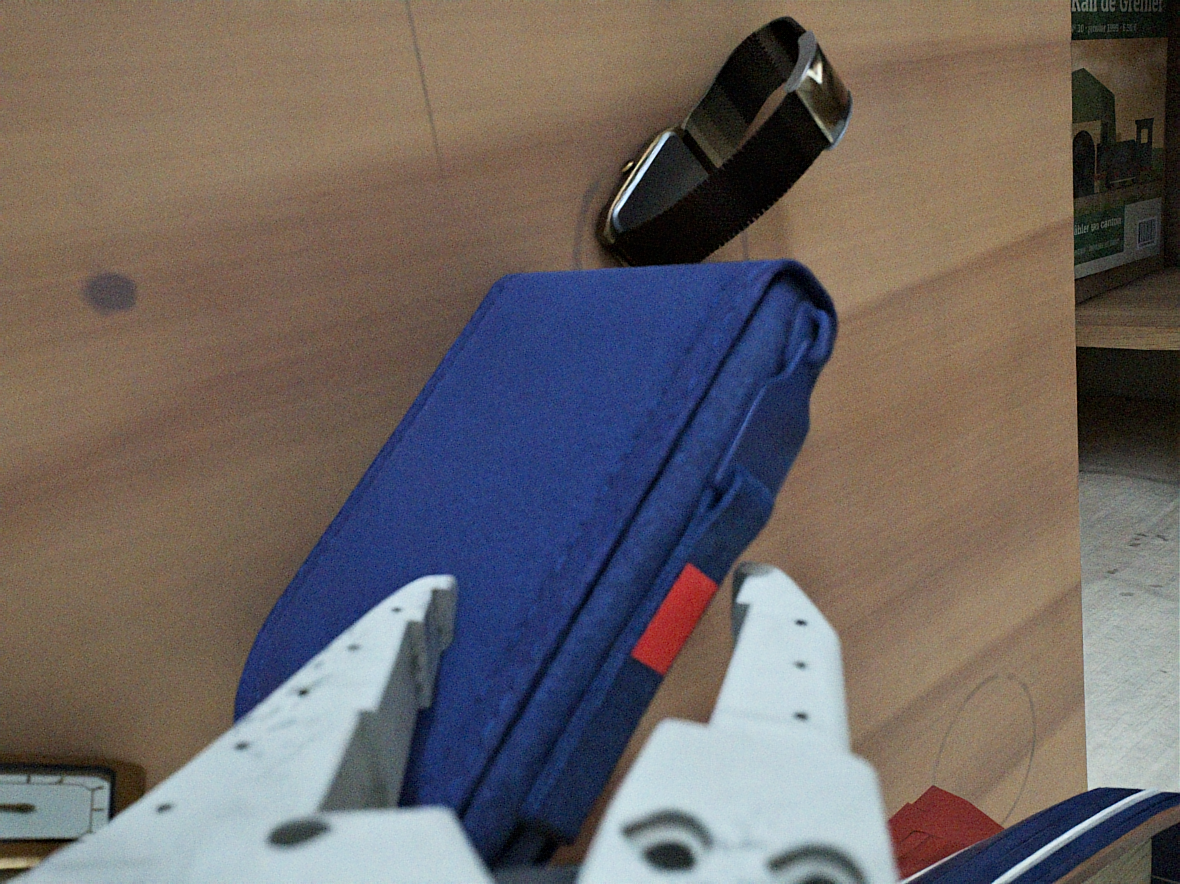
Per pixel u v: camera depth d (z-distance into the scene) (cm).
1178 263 101.5
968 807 27.7
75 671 16.2
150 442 16.4
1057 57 32.4
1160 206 97.0
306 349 17.8
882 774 32.0
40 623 15.7
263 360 17.4
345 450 18.6
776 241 25.2
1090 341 82.9
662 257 21.4
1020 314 33.3
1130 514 81.4
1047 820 23.0
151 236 15.9
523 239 20.4
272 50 16.7
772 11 24.0
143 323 16.0
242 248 16.9
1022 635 36.6
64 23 14.8
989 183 31.0
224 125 16.4
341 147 17.7
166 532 16.7
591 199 21.4
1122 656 61.6
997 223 31.6
